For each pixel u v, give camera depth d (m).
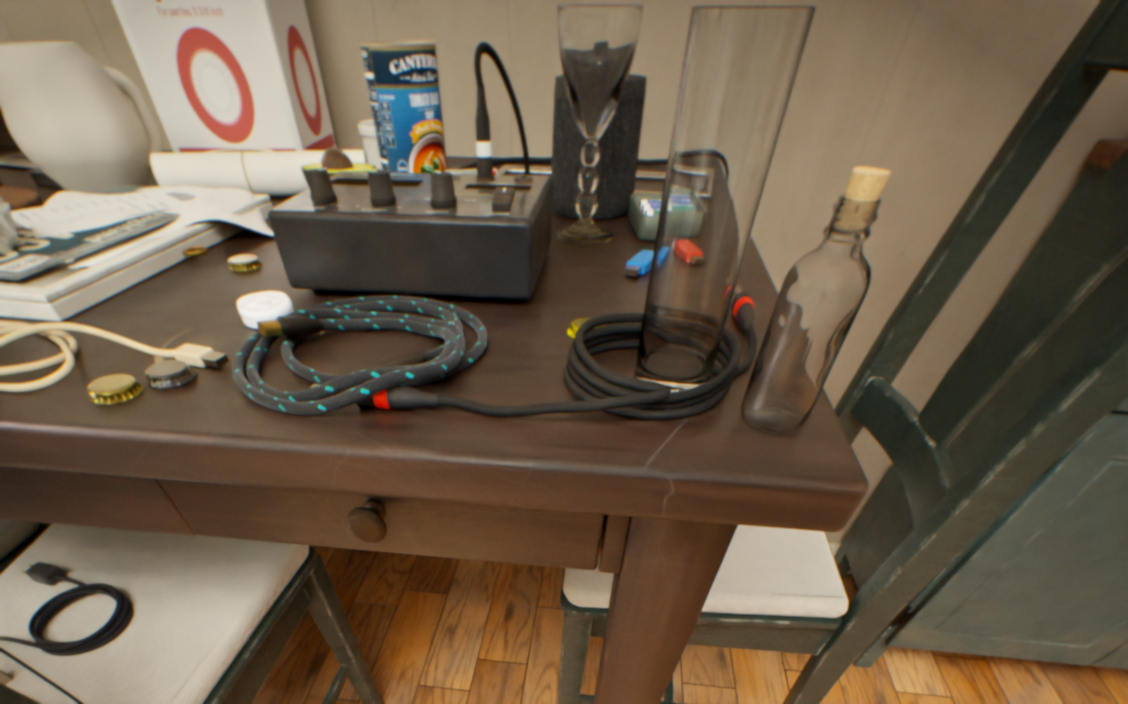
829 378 0.980
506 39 0.691
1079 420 0.411
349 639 0.873
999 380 0.509
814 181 0.763
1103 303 0.663
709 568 0.356
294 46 0.655
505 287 0.379
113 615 0.588
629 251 0.478
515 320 0.375
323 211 0.360
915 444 0.609
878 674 1.143
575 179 0.520
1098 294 0.671
